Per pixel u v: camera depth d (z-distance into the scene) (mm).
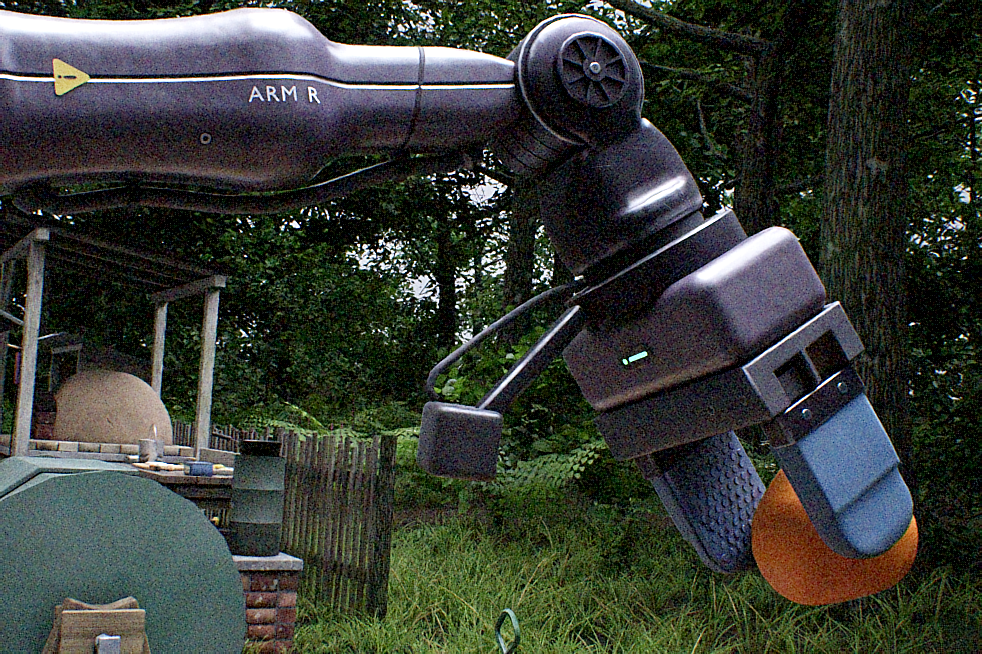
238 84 384
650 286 417
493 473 410
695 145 22960
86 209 391
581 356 464
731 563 471
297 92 390
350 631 6008
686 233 426
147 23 386
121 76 374
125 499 1857
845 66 7604
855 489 412
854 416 419
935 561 9894
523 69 424
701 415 425
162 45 381
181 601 1891
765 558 451
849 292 7429
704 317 401
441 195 30480
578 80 422
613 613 6884
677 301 407
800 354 410
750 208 13161
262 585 5728
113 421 7527
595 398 469
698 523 469
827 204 7629
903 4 7547
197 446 7497
